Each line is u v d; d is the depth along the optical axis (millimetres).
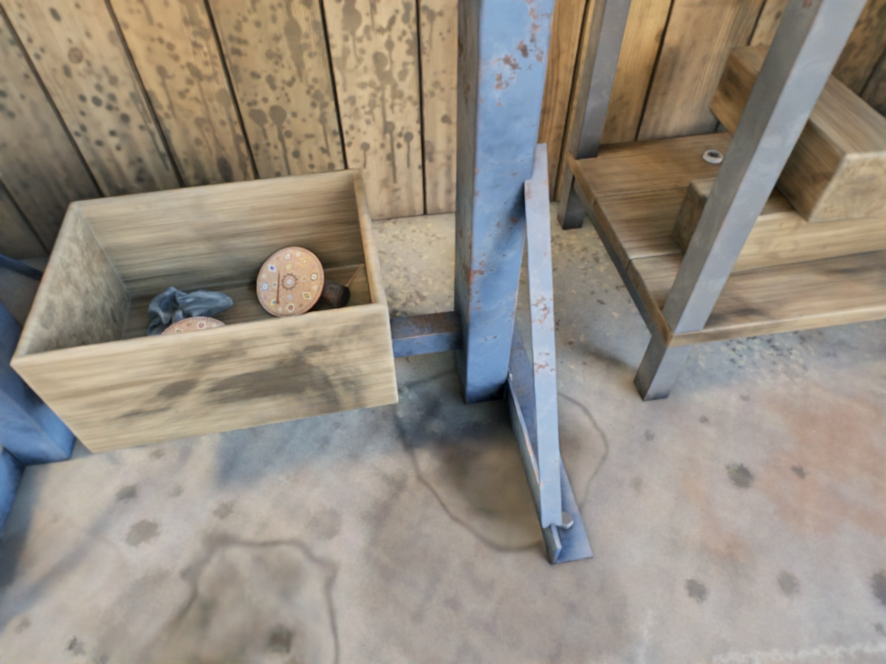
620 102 1060
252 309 805
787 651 657
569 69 999
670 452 823
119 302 785
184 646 667
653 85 1045
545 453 674
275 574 719
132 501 784
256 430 855
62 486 800
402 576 715
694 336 768
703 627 674
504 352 793
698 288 698
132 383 597
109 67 880
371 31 902
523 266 1080
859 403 873
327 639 670
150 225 746
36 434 767
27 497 790
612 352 943
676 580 709
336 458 823
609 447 829
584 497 780
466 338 765
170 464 820
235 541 747
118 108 927
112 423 639
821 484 789
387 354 641
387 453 827
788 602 691
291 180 738
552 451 674
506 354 797
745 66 832
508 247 650
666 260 852
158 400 625
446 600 697
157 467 817
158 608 694
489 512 768
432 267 1081
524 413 861
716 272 681
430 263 1088
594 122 976
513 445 833
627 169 1006
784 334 964
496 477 801
